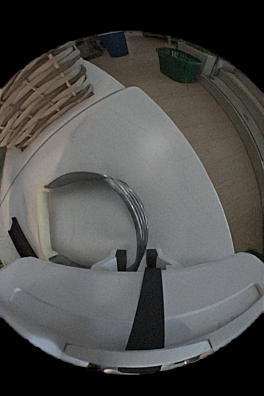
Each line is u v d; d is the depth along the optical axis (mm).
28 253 167
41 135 153
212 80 594
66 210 150
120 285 57
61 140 147
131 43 796
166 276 62
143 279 58
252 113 516
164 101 879
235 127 764
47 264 68
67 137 145
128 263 142
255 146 603
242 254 62
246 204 815
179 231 131
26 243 162
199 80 737
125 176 137
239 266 51
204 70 531
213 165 859
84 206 146
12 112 67
